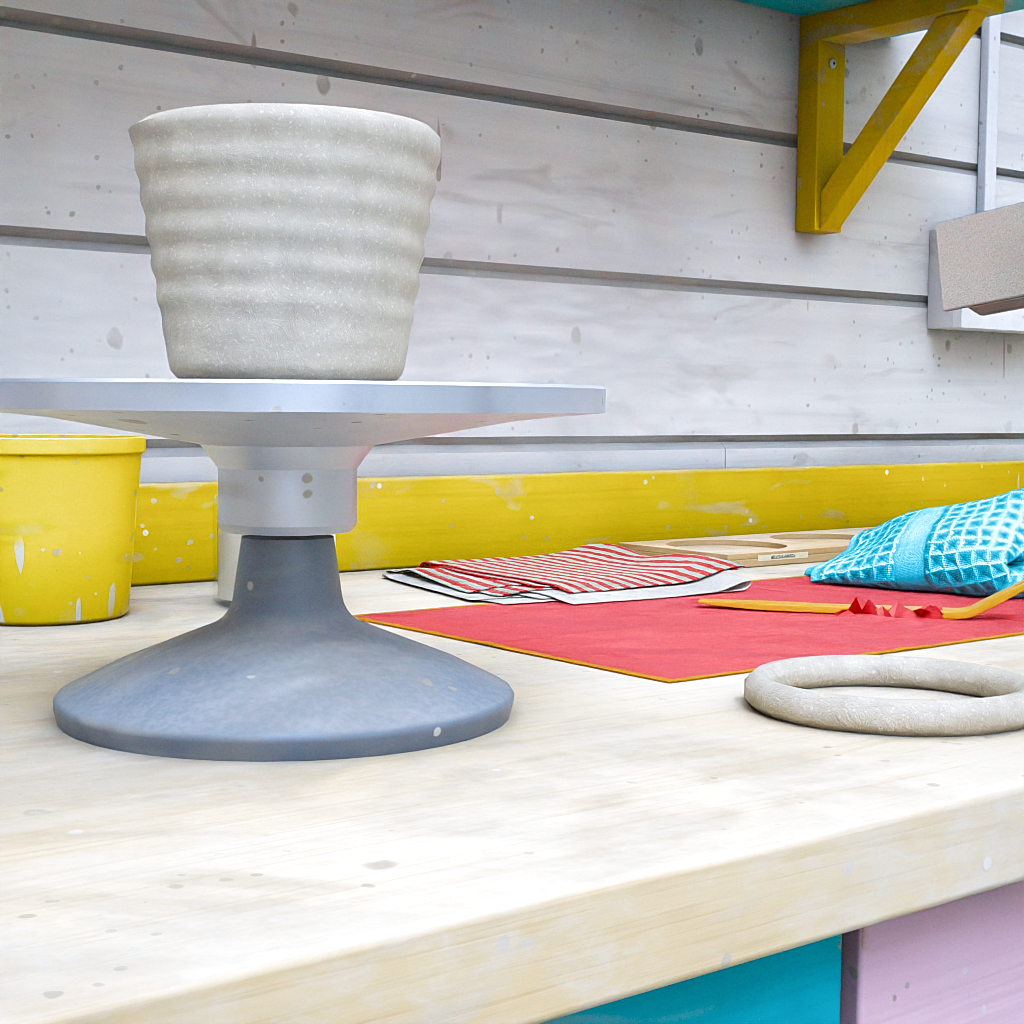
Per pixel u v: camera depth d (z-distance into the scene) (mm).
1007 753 512
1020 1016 530
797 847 411
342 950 328
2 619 773
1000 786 468
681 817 429
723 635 761
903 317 1393
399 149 523
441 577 955
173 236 524
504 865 383
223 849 394
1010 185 1476
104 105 936
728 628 783
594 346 1178
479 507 1095
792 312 1306
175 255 525
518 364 1135
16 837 403
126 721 502
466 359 1107
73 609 779
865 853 428
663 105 1206
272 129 503
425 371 1087
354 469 558
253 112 502
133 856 387
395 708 510
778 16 1276
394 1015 336
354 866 381
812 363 1325
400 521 1056
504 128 1116
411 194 534
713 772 481
